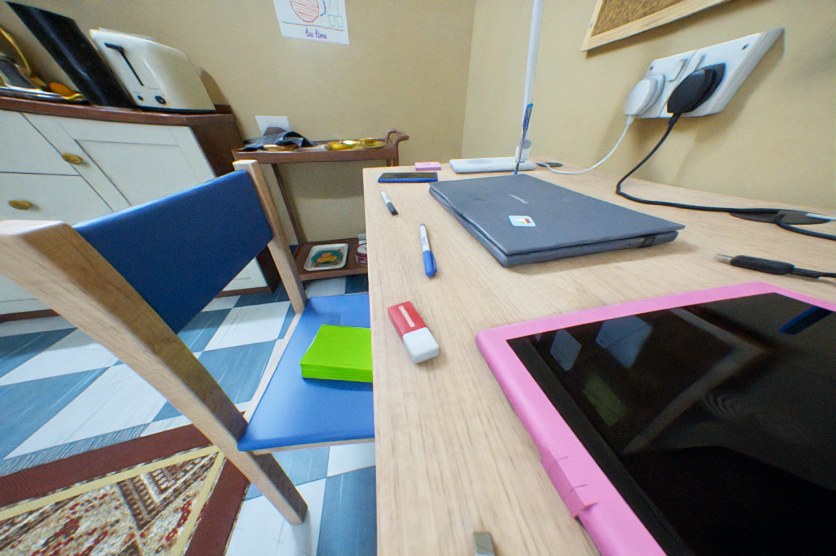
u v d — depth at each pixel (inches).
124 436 35.82
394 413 6.39
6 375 45.12
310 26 48.80
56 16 35.59
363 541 26.26
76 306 10.43
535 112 36.25
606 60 26.28
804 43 16.73
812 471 5.14
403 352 7.93
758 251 12.35
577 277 11.07
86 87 38.01
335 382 20.34
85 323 10.92
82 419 38.21
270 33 48.65
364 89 54.56
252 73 50.96
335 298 29.22
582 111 28.96
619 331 7.59
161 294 12.94
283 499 23.48
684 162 20.91
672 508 4.55
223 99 52.40
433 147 62.89
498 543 4.63
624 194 19.26
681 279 10.78
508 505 4.99
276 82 52.03
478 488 5.18
